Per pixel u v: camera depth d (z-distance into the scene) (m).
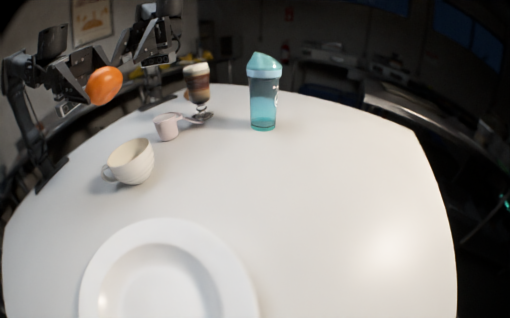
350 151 0.367
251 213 0.241
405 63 1.842
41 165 0.228
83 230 0.186
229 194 0.265
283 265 0.188
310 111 0.534
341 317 0.139
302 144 0.376
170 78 1.829
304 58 2.122
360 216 0.238
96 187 0.261
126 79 1.283
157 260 0.170
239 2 2.287
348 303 0.150
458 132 0.487
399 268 0.172
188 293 0.150
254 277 0.176
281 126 0.438
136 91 1.490
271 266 0.186
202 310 0.138
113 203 0.236
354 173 0.311
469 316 0.407
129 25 0.943
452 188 0.981
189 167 0.310
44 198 0.215
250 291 0.137
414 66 1.776
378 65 1.779
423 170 0.334
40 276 0.091
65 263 0.134
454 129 0.505
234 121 0.456
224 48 2.982
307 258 0.194
